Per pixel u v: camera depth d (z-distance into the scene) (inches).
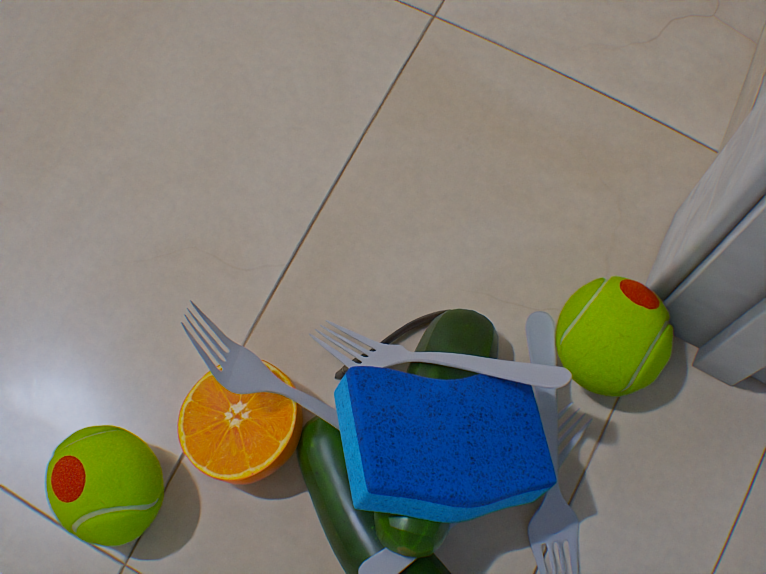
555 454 20.96
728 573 20.94
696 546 21.13
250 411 20.63
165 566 21.09
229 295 22.76
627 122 23.94
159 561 21.11
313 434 20.39
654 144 23.79
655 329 19.95
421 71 24.31
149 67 24.41
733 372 21.20
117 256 23.03
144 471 19.68
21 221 23.30
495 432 18.61
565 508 21.09
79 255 23.04
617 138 23.82
